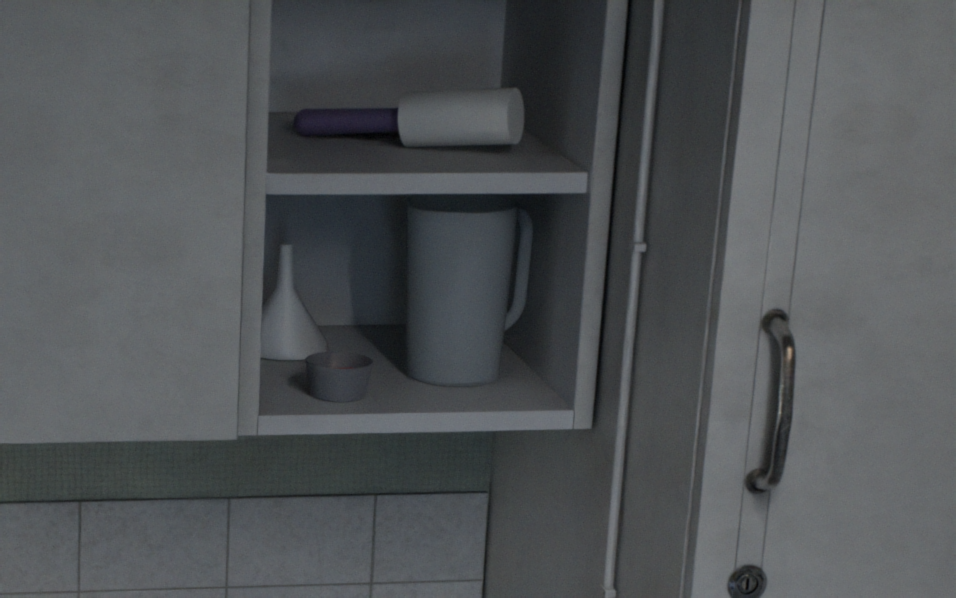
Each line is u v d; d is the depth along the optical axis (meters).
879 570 2.121
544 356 2.404
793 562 2.105
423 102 2.310
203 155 2.164
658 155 2.145
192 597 2.665
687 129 2.076
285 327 2.448
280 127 2.420
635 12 2.195
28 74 2.117
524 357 2.469
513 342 2.505
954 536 2.122
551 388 2.386
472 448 2.671
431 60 2.508
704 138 2.038
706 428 2.055
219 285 2.204
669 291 2.126
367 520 2.669
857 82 1.977
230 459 2.631
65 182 2.152
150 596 2.656
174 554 2.645
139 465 2.616
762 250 2.010
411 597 2.707
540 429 2.320
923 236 2.029
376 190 2.232
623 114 2.231
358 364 2.350
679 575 2.120
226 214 2.184
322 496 2.652
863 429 2.076
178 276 2.195
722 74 1.997
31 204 2.153
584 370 2.308
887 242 2.025
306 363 2.323
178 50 2.131
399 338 2.539
